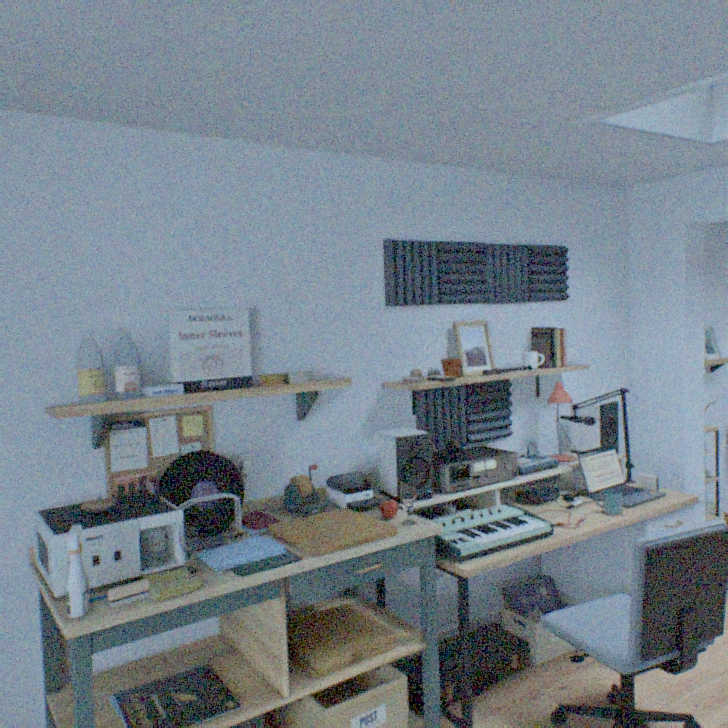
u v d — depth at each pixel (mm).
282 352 2767
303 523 2445
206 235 2567
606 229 3905
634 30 1733
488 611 3478
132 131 2403
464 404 3291
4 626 2241
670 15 1656
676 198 3761
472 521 2766
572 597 3445
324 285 2866
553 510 3103
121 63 1822
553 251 3618
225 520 2444
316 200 2828
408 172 3092
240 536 2390
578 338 3807
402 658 3160
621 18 1657
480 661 3029
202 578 2035
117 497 2290
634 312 4021
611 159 3245
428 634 2461
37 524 2103
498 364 3464
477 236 3347
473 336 3274
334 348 2906
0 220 2186
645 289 3952
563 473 3617
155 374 2480
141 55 1771
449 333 3270
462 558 2509
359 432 2996
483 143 2824
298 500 2643
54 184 2269
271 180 2710
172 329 2453
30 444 2259
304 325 2819
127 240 2406
